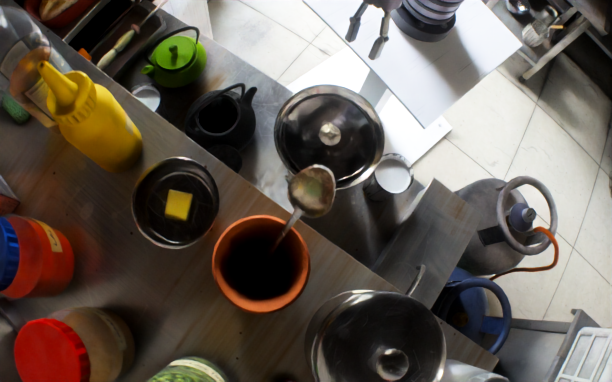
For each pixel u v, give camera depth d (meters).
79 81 0.277
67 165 0.398
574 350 0.824
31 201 0.383
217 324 0.385
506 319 0.971
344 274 0.412
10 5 0.433
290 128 0.709
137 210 0.374
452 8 0.946
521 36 1.863
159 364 0.367
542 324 1.015
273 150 0.901
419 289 0.786
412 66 1.048
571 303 1.778
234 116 0.902
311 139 0.702
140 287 0.383
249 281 0.381
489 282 0.984
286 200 0.880
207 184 0.412
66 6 0.790
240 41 1.858
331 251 0.415
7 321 0.324
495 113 1.950
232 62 0.937
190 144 0.422
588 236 1.877
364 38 1.049
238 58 0.941
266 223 0.333
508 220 1.135
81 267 0.377
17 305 0.355
